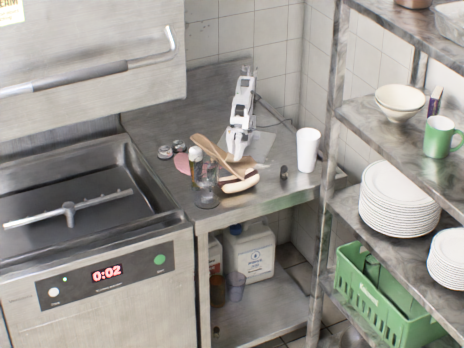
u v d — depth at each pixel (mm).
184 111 2778
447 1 1929
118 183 2604
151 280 2241
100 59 1780
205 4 2634
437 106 2072
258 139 2586
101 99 1840
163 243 2182
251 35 2799
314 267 2531
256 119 2730
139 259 2171
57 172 2595
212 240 2792
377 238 2185
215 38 2731
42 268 2037
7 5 1594
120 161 2700
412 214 2108
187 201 2303
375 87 2545
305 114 3061
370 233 2205
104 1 1704
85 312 2197
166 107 2763
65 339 2217
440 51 1651
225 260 2929
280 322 2766
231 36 2759
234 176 2352
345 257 2370
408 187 2193
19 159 2476
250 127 2334
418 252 2129
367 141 2033
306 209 3274
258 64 2886
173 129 2667
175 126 2685
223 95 2858
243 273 2885
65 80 1682
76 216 2441
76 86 1787
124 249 2126
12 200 2512
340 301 2439
